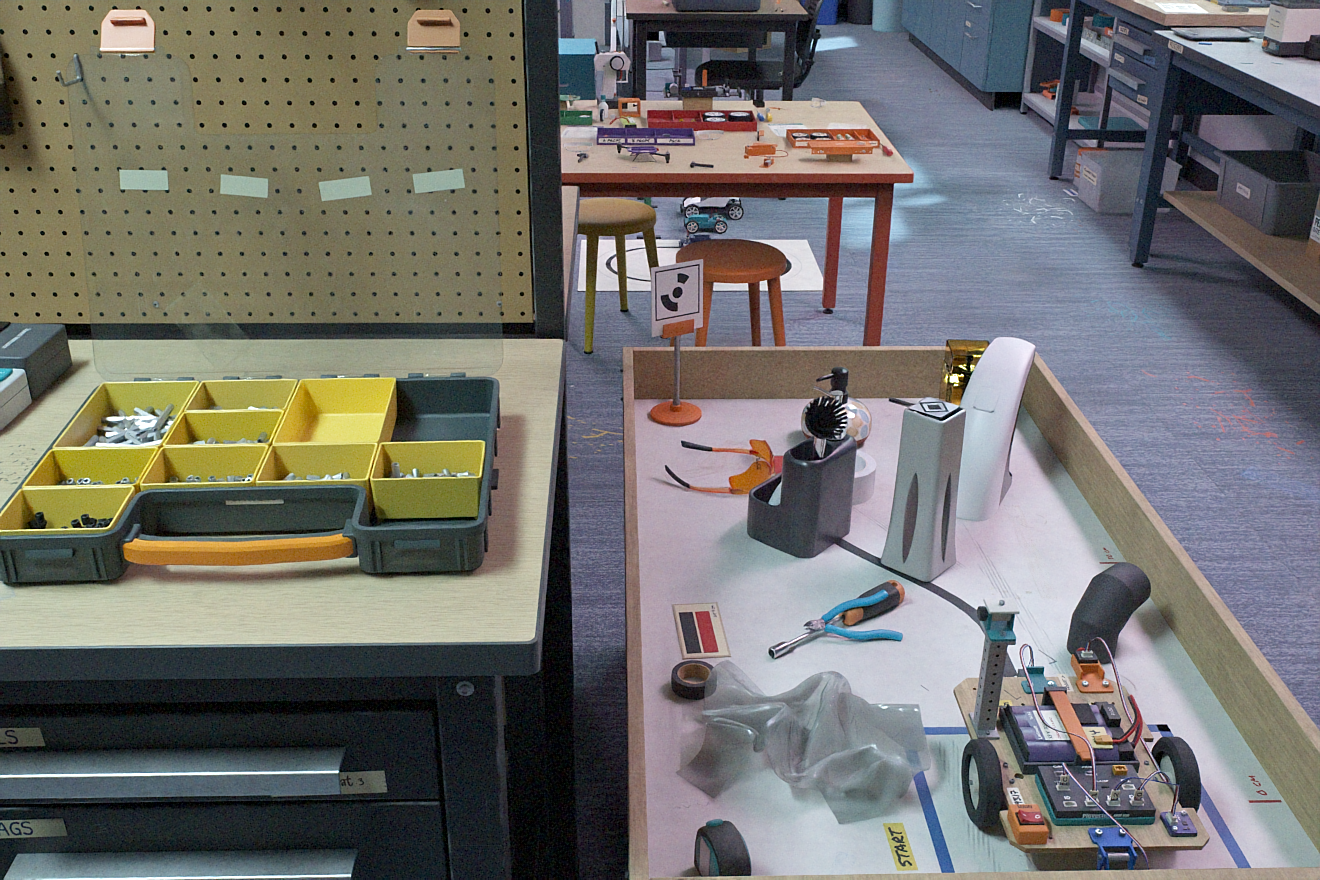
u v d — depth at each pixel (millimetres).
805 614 1774
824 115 3866
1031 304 4373
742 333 4111
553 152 1541
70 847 1180
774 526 1911
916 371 2388
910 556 1852
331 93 1504
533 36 1483
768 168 3317
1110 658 1523
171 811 1166
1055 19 6609
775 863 1362
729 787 1465
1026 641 1723
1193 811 1356
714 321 4201
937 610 1786
